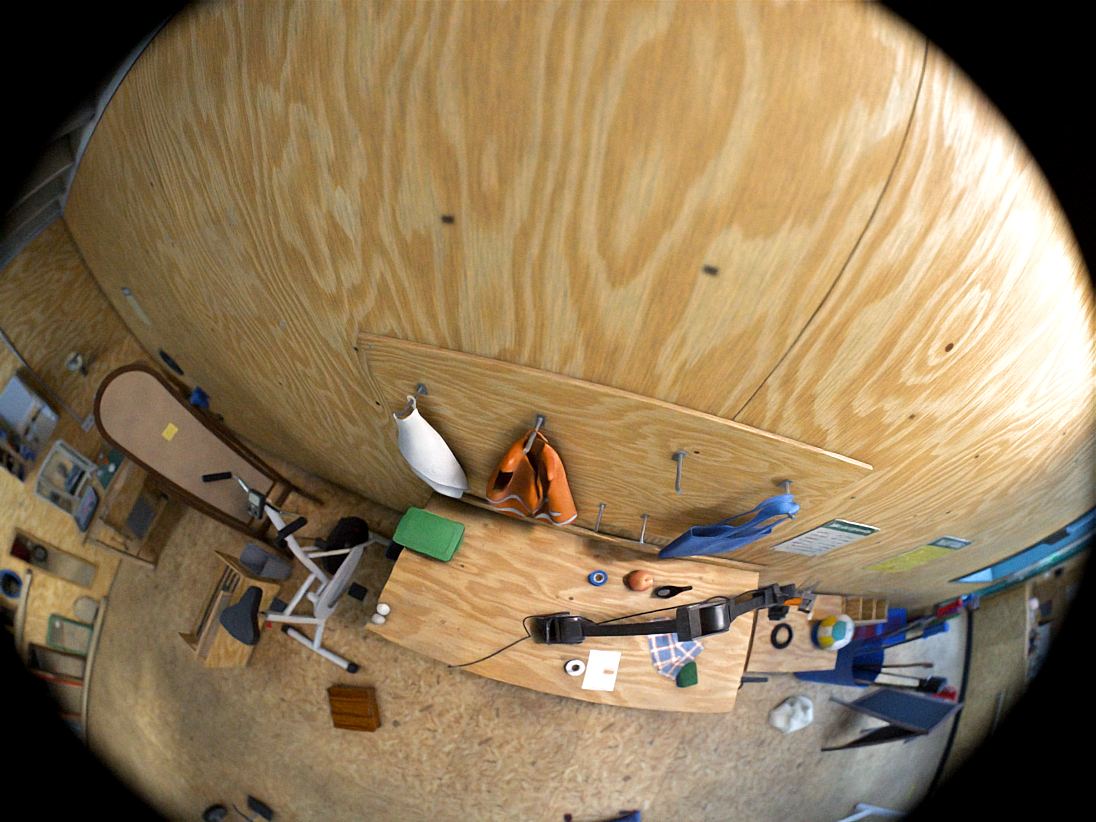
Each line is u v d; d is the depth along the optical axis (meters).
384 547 1.809
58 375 0.712
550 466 0.641
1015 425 0.181
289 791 0.623
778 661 1.010
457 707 1.255
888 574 0.830
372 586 1.652
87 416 1.023
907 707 0.536
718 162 0.206
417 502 1.555
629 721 1.213
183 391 1.939
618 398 0.506
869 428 0.374
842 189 0.168
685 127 0.189
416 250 0.391
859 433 0.390
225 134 0.227
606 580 1.015
